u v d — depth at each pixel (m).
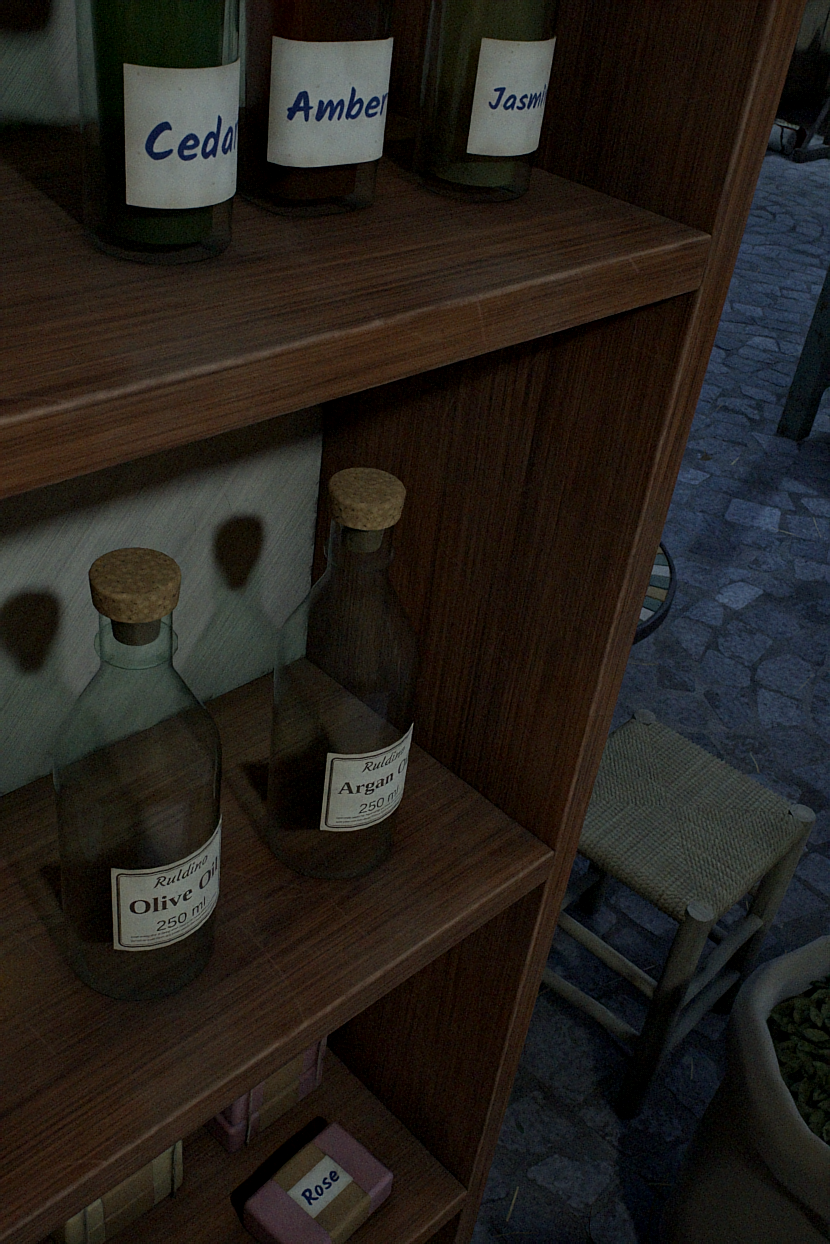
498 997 0.677
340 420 0.606
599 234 0.410
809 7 6.627
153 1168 0.713
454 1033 0.722
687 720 2.409
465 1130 0.750
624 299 0.405
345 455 0.613
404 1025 0.760
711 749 2.345
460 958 0.691
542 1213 1.569
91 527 0.545
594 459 0.498
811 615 2.767
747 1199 1.290
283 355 0.311
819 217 5.334
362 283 0.350
